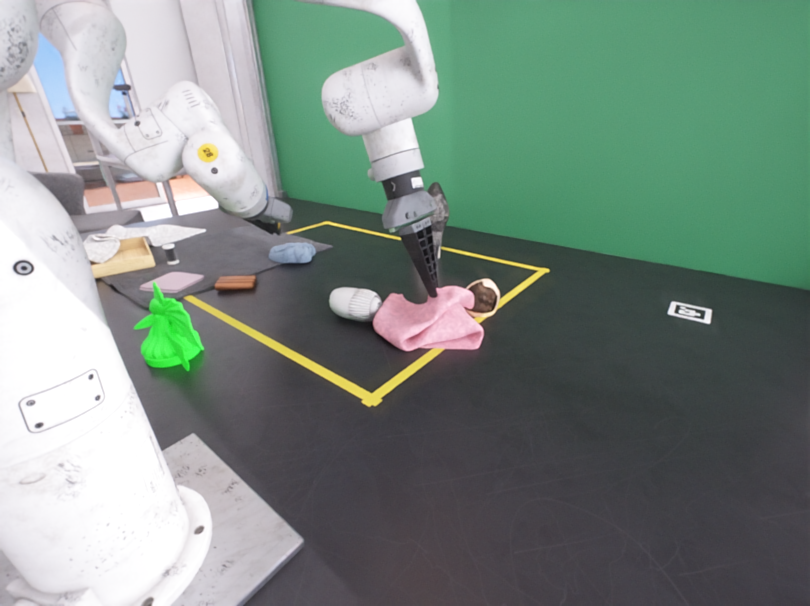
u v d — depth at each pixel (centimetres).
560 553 31.9
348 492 37.4
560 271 87.0
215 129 49.3
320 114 140.8
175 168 51.9
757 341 59.8
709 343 59.6
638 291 76.8
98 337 22.8
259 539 32.4
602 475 38.6
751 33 68.5
